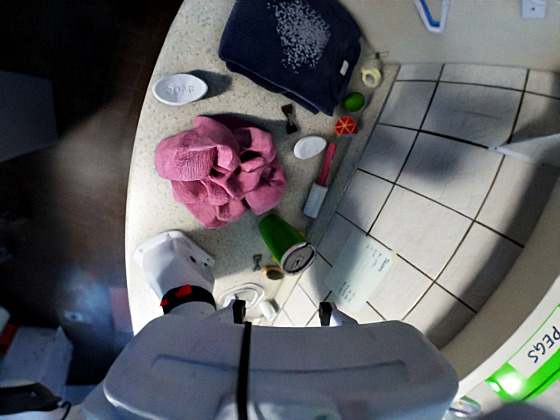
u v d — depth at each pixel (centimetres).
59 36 37.7
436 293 30.4
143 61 68.1
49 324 84.4
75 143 66.0
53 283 80.7
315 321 55.1
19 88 27.8
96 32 47.7
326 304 15.5
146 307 42.2
